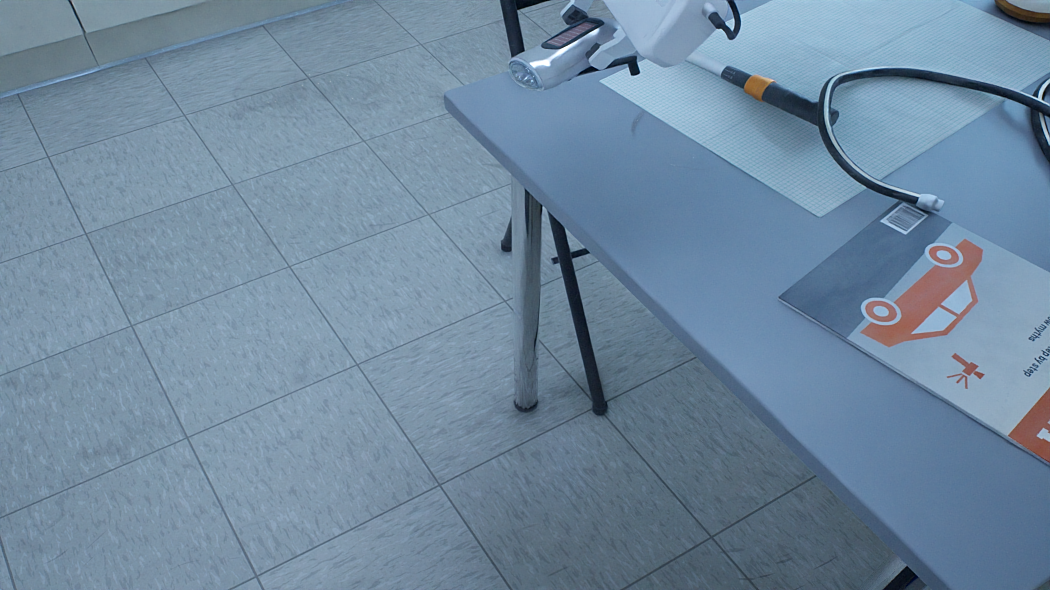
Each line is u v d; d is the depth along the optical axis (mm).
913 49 1089
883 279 824
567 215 886
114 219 1875
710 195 907
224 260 1800
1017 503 676
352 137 2070
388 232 1860
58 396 1572
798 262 844
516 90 1024
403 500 1445
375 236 1852
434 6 2460
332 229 1864
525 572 1366
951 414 730
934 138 972
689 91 1025
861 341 775
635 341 1672
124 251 1813
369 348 1653
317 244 1834
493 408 1567
